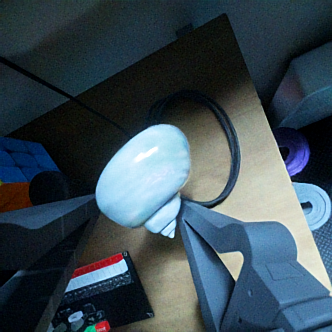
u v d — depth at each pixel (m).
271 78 0.407
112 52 0.197
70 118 0.187
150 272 0.187
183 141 0.089
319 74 0.309
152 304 0.190
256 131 0.161
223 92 0.162
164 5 0.171
